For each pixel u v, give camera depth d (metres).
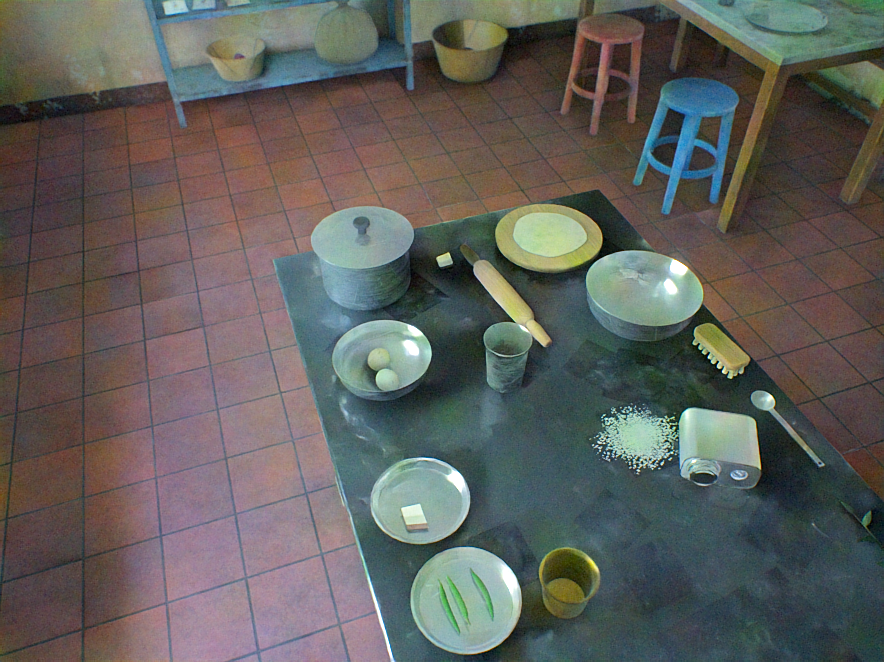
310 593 1.851
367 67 3.667
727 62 4.017
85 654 1.748
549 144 3.415
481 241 1.580
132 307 2.631
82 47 3.473
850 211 3.008
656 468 1.155
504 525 1.085
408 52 3.685
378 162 3.316
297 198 3.116
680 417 1.187
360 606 1.826
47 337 2.524
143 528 1.989
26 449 2.183
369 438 1.203
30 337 2.525
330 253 1.358
